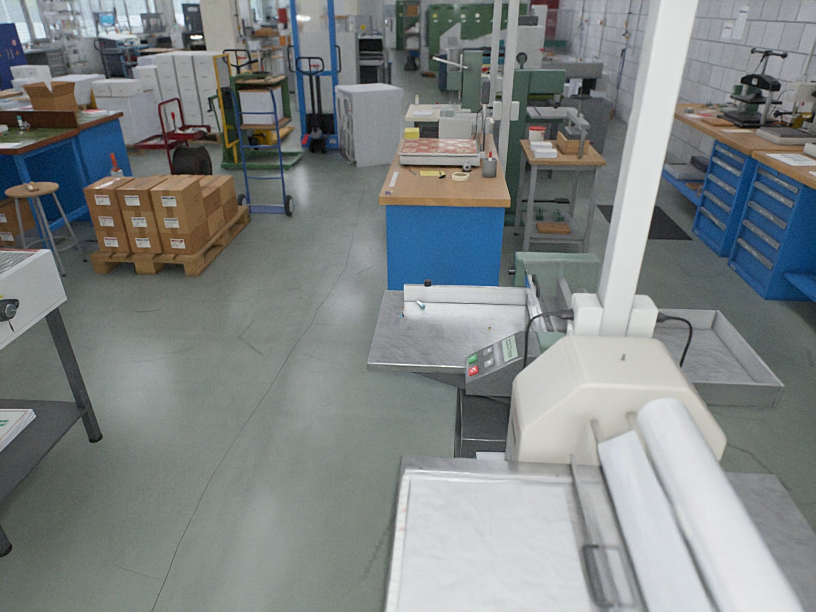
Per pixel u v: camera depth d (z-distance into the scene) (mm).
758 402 1552
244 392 2859
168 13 19381
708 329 1922
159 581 1921
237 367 3057
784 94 4915
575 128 4043
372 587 1898
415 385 2907
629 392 1048
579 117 4007
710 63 6356
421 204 2976
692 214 5258
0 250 2151
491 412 1689
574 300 1234
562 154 4009
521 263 1893
